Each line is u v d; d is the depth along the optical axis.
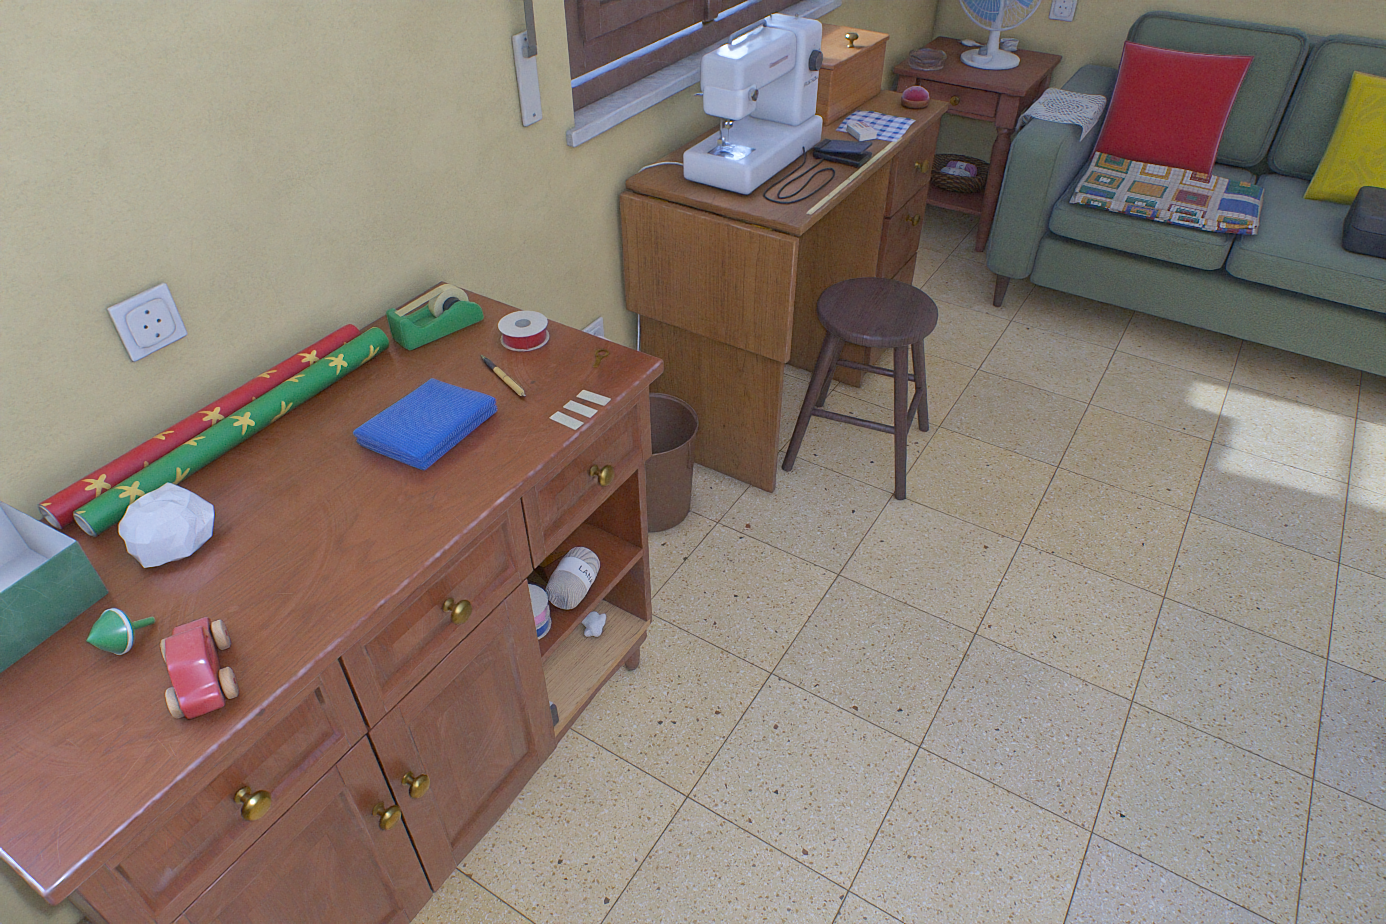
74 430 1.192
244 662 1.003
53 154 1.061
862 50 2.270
